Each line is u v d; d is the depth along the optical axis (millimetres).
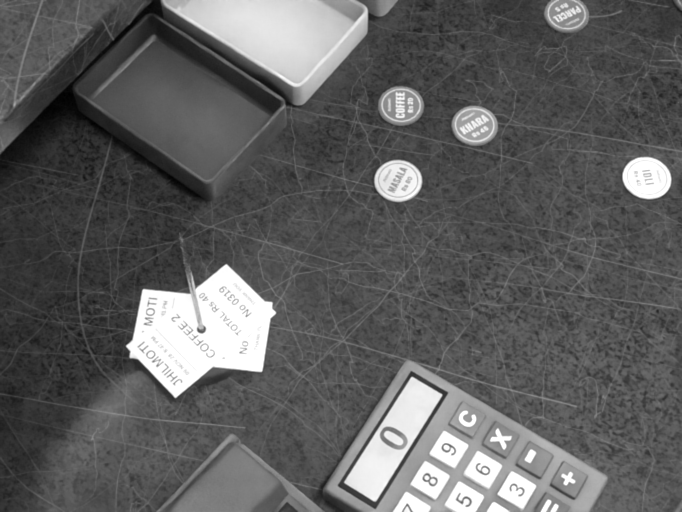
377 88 1214
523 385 1090
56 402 1087
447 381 1092
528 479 1040
